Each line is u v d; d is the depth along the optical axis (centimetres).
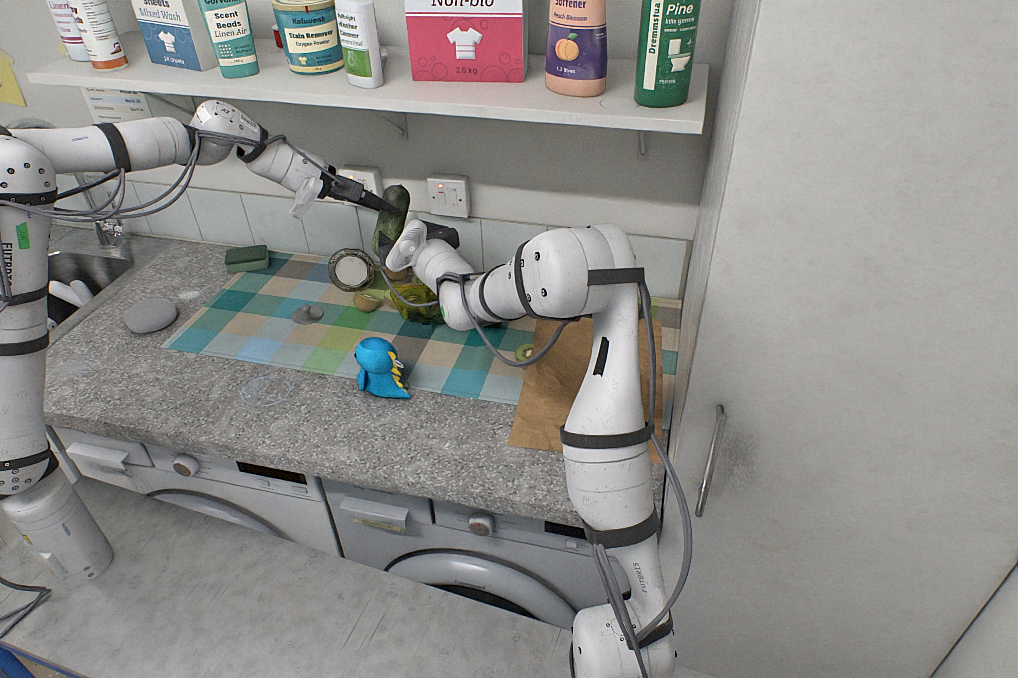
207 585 115.2
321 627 109.0
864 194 69.4
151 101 154.8
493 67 114.0
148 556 119.8
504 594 129.5
